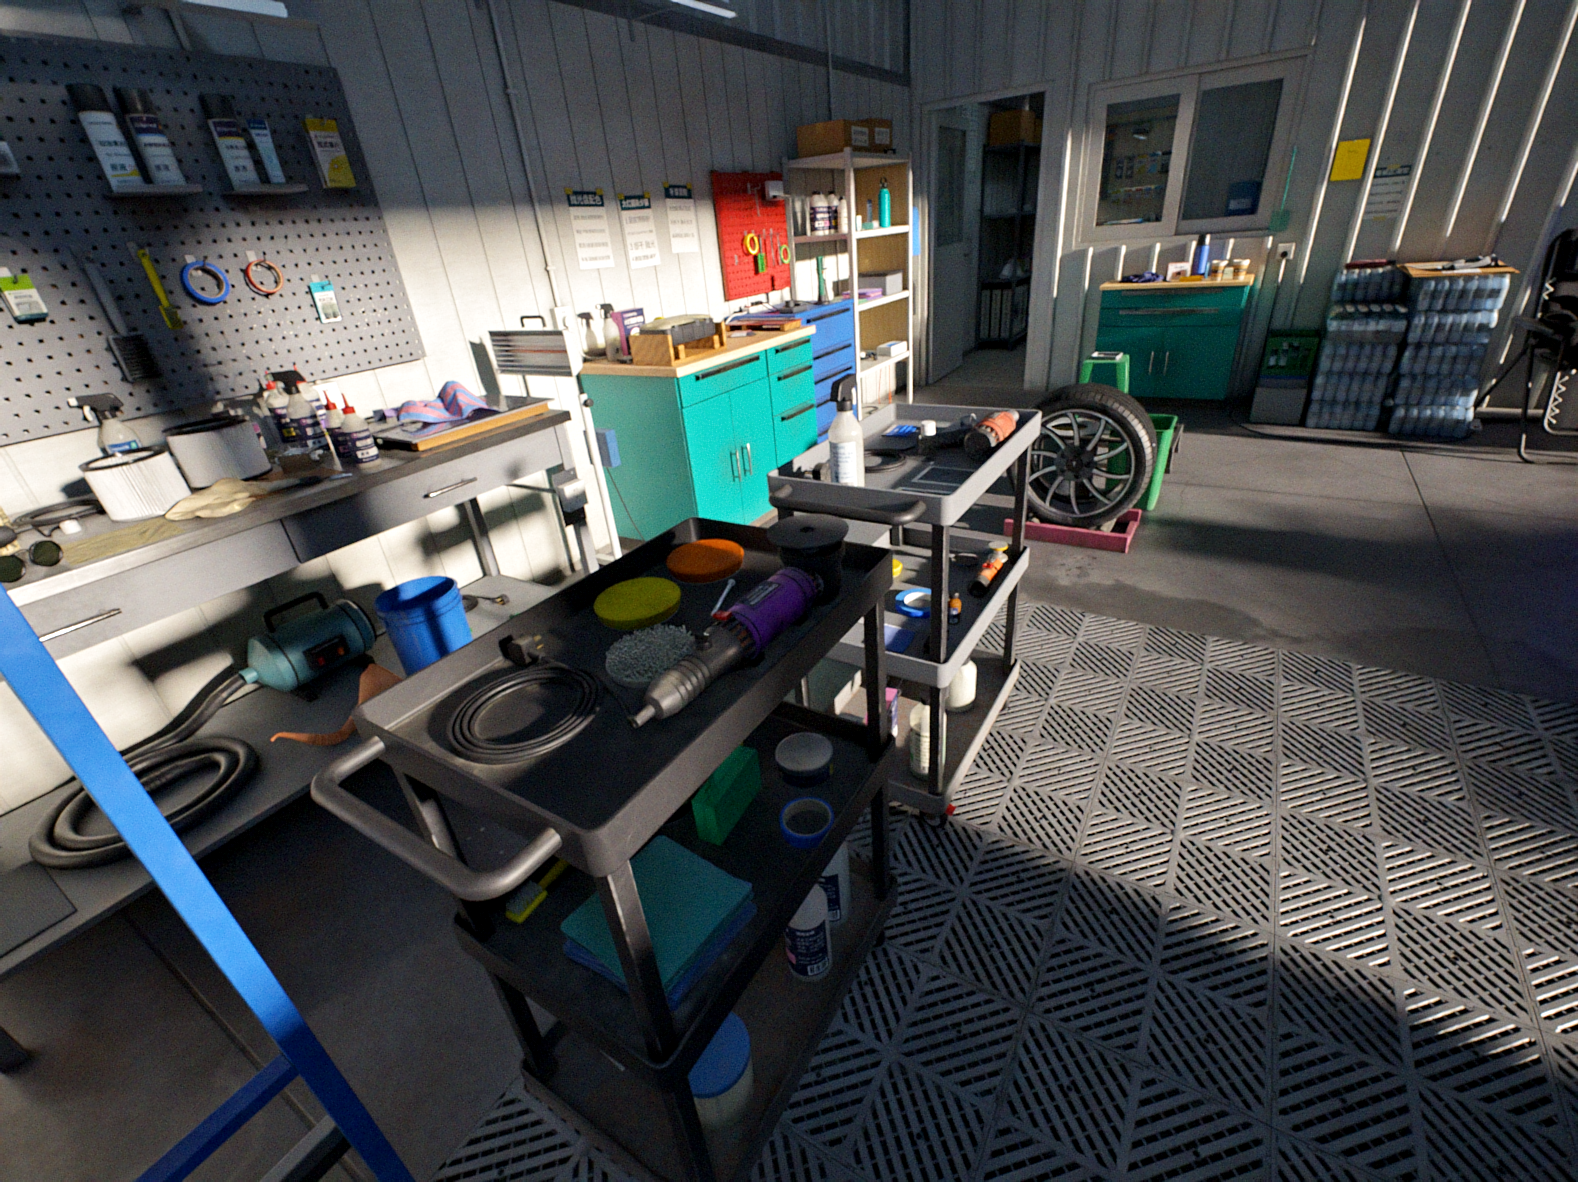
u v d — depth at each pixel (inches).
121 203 69.52
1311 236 174.89
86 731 23.49
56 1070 55.01
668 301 139.05
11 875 62.92
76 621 53.83
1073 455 119.10
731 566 45.38
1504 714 76.62
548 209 112.39
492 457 81.78
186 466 68.12
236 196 77.07
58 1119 51.72
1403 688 81.93
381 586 100.68
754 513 137.40
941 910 61.00
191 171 73.52
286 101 79.30
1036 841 66.72
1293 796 70.44
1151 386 194.30
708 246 145.98
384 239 90.73
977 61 195.59
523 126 106.13
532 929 40.34
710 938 36.95
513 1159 48.02
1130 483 115.81
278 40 79.14
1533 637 88.41
